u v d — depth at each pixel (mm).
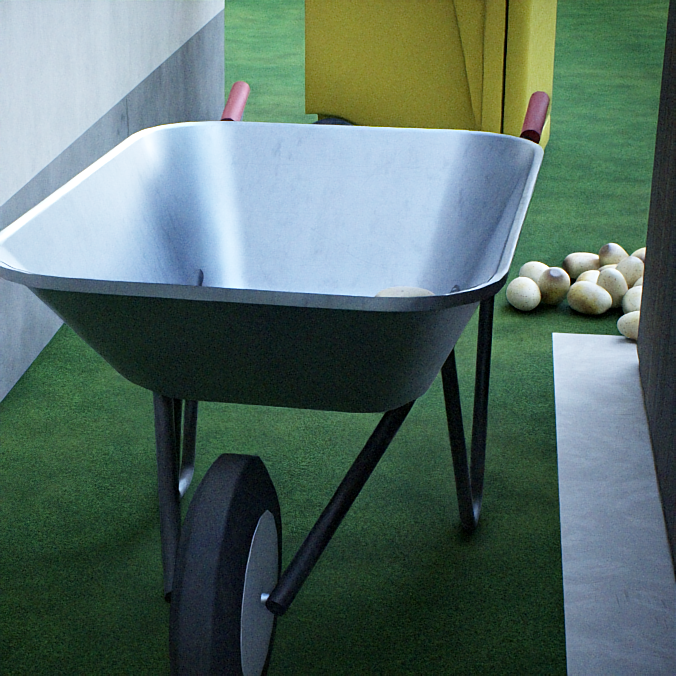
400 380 2059
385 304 1824
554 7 4974
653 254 3074
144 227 2491
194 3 4880
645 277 3210
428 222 2579
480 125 4437
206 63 5129
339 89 4520
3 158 3102
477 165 2568
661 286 2889
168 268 2530
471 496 2577
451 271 2542
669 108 2946
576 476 2830
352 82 4505
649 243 3169
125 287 1885
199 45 4996
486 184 2550
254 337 1983
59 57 3449
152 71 4358
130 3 4063
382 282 2579
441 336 1963
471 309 1940
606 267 3750
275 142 2649
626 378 3261
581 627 2350
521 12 4299
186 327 1987
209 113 5231
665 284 2823
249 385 2124
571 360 3358
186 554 1921
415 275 2569
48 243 2167
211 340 2011
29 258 2102
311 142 2637
